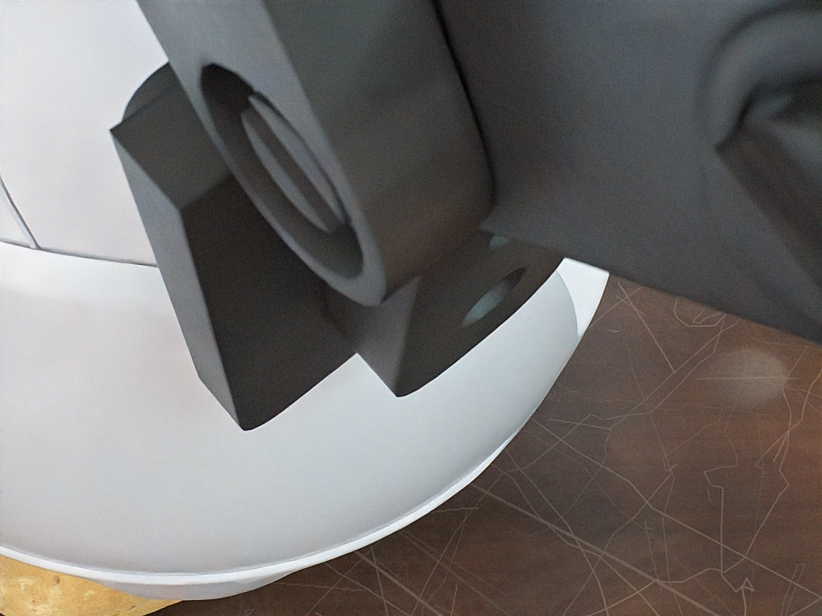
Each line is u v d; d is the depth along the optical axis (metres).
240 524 0.113
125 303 0.083
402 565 0.199
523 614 0.193
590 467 0.209
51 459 0.099
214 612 0.196
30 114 0.076
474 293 0.064
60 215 0.081
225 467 0.101
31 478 0.102
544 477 0.208
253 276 0.057
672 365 0.221
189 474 0.101
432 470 0.122
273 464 0.103
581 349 0.225
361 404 0.099
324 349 0.078
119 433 0.095
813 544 0.198
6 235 0.083
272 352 0.070
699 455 0.209
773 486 0.205
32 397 0.091
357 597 0.196
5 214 0.081
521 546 0.200
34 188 0.079
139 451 0.097
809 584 0.193
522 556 0.199
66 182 0.079
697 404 0.216
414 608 0.194
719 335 0.225
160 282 0.084
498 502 0.205
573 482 0.207
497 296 0.072
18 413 0.093
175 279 0.059
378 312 0.062
